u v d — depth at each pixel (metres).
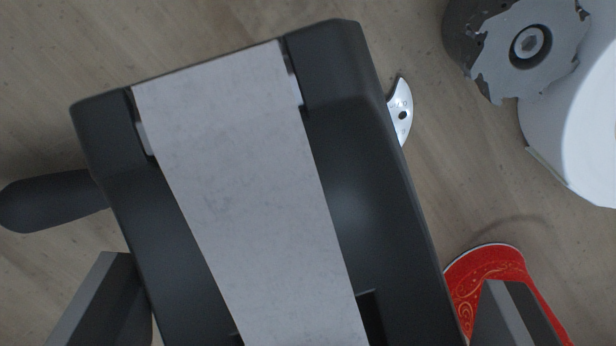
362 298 0.151
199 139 0.092
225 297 0.110
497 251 0.558
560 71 0.432
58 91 0.398
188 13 0.395
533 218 0.561
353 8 0.421
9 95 0.392
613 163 0.475
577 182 0.475
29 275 0.458
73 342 0.106
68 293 0.474
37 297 0.469
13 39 0.376
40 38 0.380
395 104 0.462
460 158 0.507
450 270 0.560
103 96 0.090
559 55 0.425
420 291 0.132
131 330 0.121
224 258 0.105
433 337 0.133
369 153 0.115
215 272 0.107
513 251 0.567
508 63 0.418
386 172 0.120
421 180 0.508
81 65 0.394
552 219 0.568
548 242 0.581
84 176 0.404
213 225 0.101
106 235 0.458
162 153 0.092
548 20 0.410
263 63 0.091
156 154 0.092
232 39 0.411
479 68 0.414
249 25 0.409
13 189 0.392
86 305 0.115
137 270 0.124
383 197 0.123
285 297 0.112
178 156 0.093
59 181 0.398
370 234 0.127
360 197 0.123
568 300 0.630
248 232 0.103
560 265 0.601
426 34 0.445
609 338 0.679
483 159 0.513
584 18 0.416
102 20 0.384
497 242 0.564
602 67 0.428
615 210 0.583
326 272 0.110
